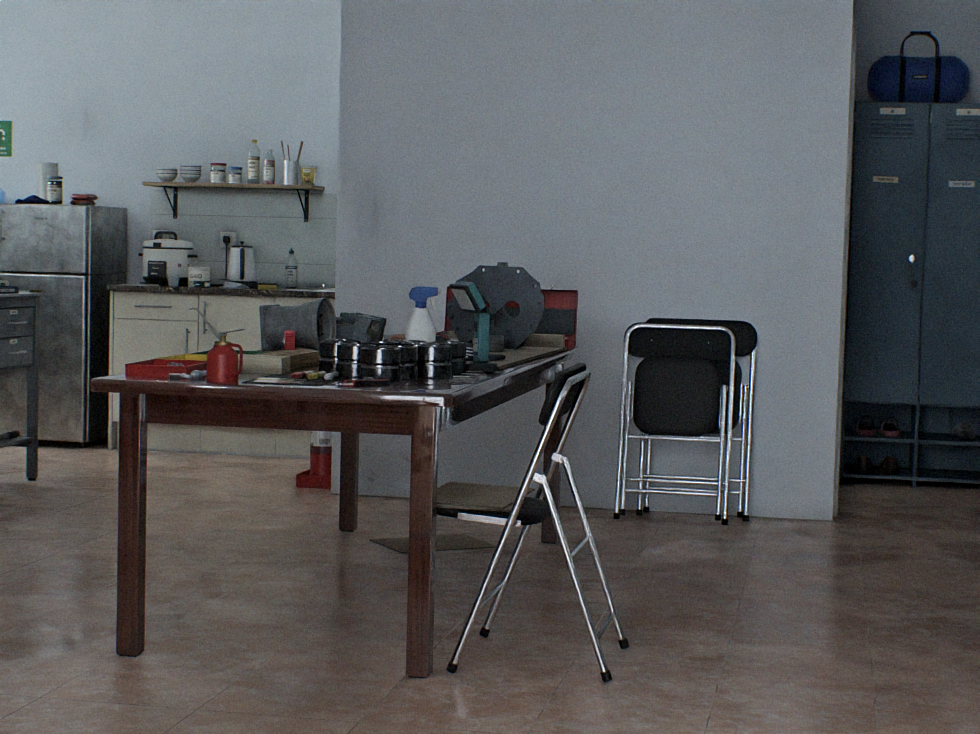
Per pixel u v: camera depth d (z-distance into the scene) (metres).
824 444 7.520
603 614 5.493
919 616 5.594
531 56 7.652
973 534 7.290
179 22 9.730
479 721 4.218
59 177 9.414
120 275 9.726
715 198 7.542
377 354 4.779
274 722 4.160
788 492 7.560
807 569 6.375
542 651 4.967
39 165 9.603
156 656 4.783
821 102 7.436
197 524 7.006
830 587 6.041
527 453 7.761
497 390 5.495
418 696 4.436
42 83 9.900
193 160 9.763
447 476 7.835
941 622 5.511
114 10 9.795
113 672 4.595
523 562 6.360
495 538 6.865
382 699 4.397
